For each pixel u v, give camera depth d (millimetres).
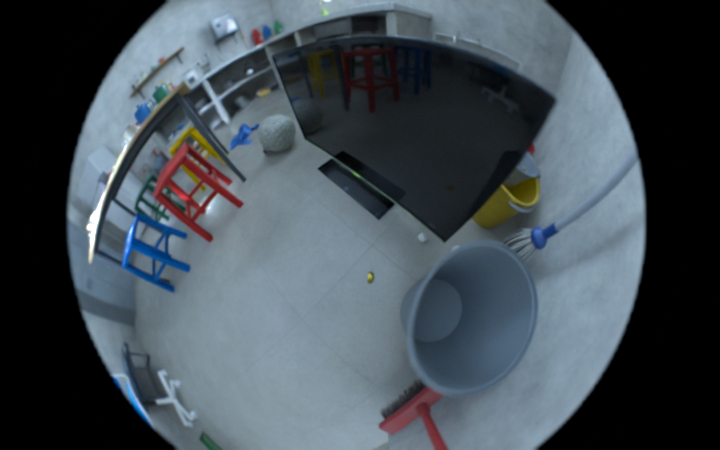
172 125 1084
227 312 556
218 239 740
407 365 420
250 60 1390
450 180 355
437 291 524
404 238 632
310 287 589
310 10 807
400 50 190
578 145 165
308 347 484
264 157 985
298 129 1080
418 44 157
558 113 292
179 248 760
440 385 168
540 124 106
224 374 400
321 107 536
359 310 535
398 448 133
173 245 784
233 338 498
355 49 242
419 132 327
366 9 427
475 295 409
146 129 227
